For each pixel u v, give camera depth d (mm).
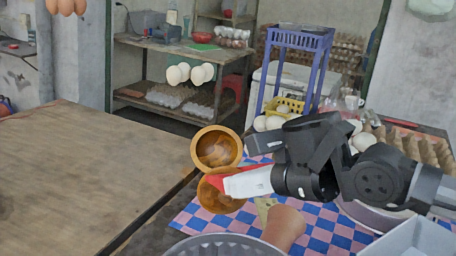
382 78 1721
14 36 2792
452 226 946
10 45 2511
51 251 737
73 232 793
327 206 974
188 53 2369
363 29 3660
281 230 761
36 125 1249
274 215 800
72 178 980
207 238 657
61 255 730
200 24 3911
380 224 882
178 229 833
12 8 2722
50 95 2380
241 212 914
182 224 850
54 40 2325
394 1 1619
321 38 1184
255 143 516
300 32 1209
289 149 501
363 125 1440
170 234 817
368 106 1781
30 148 1103
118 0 2632
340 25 3746
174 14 2787
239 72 4380
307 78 2189
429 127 1603
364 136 892
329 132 460
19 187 921
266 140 525
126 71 2970
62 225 809
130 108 3040
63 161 1054
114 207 885
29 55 2434
